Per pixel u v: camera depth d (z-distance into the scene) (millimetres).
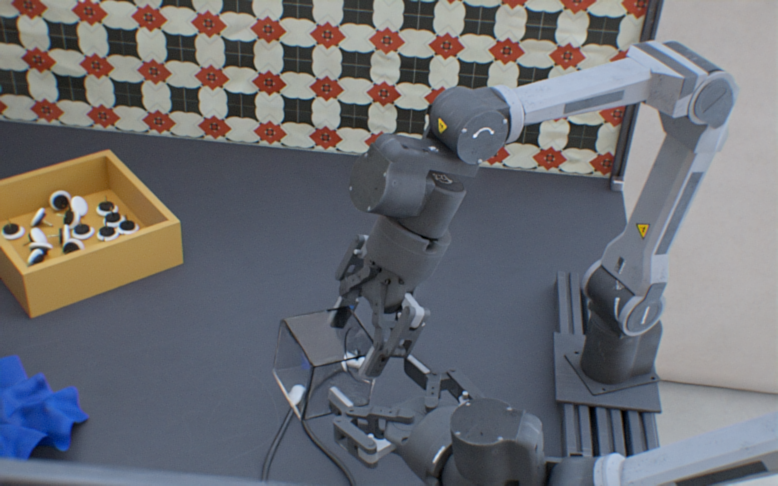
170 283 1546
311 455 1304
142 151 1816
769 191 2328
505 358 1458
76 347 1433
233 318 1494
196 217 1676
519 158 1821
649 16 1633
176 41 1749
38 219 1605
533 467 923
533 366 1449
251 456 1298
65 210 1651
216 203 1709
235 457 1296
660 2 1619
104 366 1407
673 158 1215
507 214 1727
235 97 1801
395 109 1787
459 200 1054
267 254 1612
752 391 2668
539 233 1691
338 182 1774
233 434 1325
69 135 1842
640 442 1309
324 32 1716
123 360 1417
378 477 1283
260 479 1271
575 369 1390
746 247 2418
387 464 1299
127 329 1465
